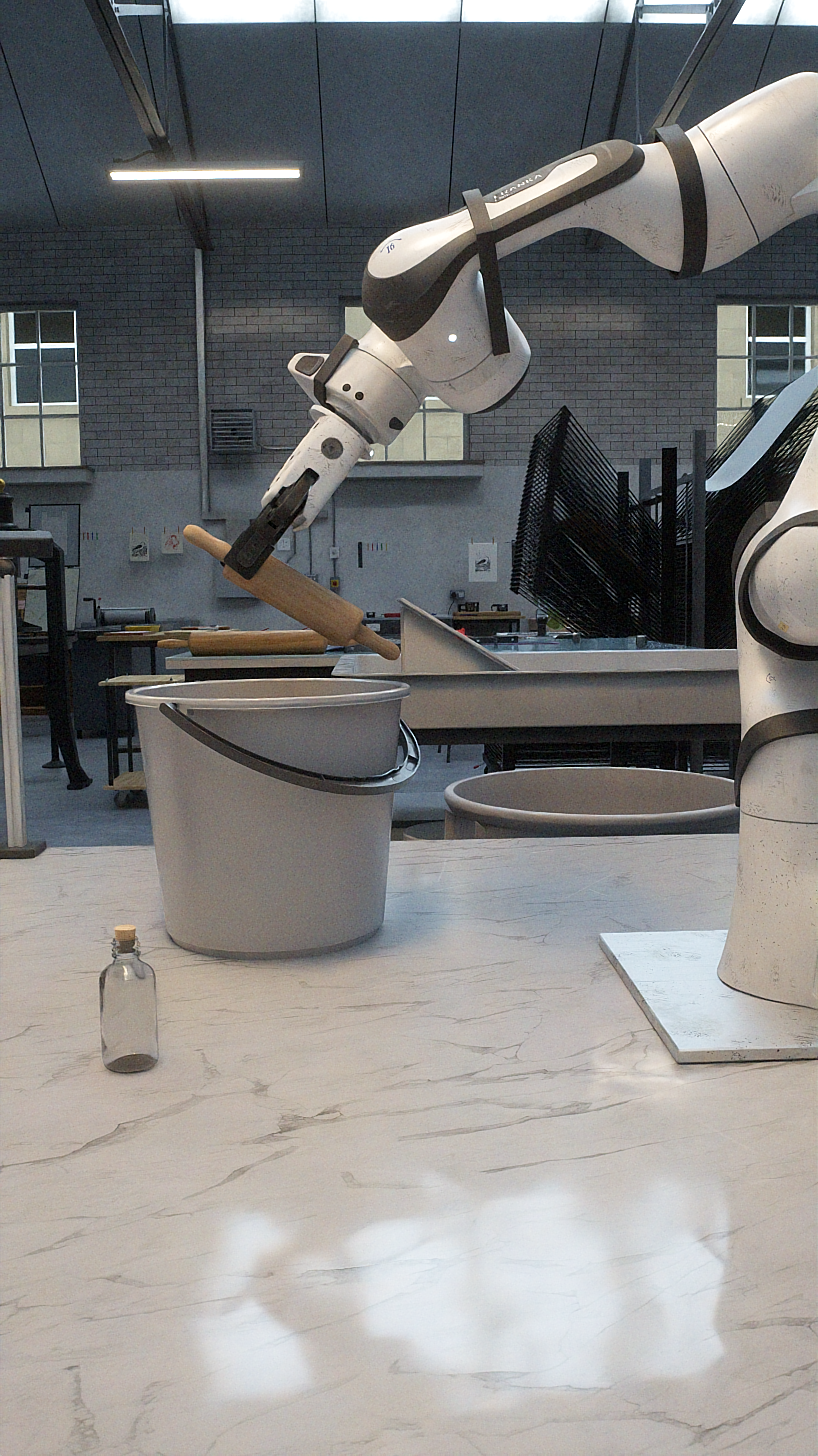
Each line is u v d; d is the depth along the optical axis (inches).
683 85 314.89
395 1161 26.62
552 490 220.65
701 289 455.09
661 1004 35.44
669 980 37.67
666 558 221.96
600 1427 17.74
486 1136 27.81
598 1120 28.56
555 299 454.02
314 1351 19.74
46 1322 20.59
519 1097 29.99
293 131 408.88
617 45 380.09
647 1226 23.60
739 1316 20.48
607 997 37.49
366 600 464.44
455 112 404.47
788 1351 19.46
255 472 457.96
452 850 60.22
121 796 237.58
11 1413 18.18
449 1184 25.51
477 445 459.19
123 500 457.69
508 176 429.90
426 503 461.04
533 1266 22.24
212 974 40.45
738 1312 20.60
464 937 44.52
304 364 44.40
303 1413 18.17
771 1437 17.40
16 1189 25.44
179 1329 20.38
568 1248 22.85
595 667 140.02
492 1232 23.50
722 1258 22.36
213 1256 22.74
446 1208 24.48
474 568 450.97
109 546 459.43
